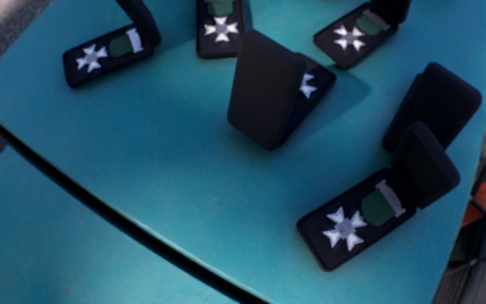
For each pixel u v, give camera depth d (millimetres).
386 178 407
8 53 509
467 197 410
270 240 394
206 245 392
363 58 491
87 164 430
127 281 387
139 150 437
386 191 398
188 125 450
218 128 448
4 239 402
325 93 450
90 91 473
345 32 489
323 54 493
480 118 454
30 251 397
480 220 713
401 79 477
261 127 387
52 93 473
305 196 413
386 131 427
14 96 474
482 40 514
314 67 468
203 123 451
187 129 448
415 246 387
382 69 483
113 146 440
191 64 487
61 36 517
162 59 491
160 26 516
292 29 511
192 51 496
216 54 476
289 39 503
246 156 433
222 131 446
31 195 426
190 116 455
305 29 511
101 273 389
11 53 509
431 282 369
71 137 445
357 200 397
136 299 379
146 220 403
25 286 379
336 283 374
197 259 387
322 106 459
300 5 531
